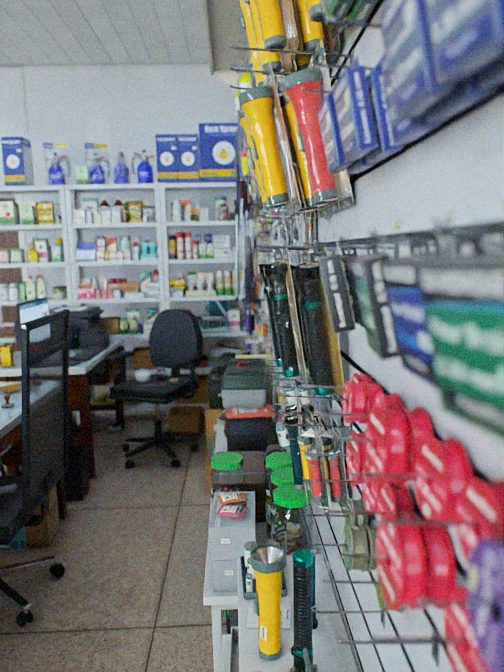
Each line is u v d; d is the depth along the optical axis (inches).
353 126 24.63
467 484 17.09
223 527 55.06
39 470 79.71
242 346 190.44
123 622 80.81
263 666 38.63
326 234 47.05
